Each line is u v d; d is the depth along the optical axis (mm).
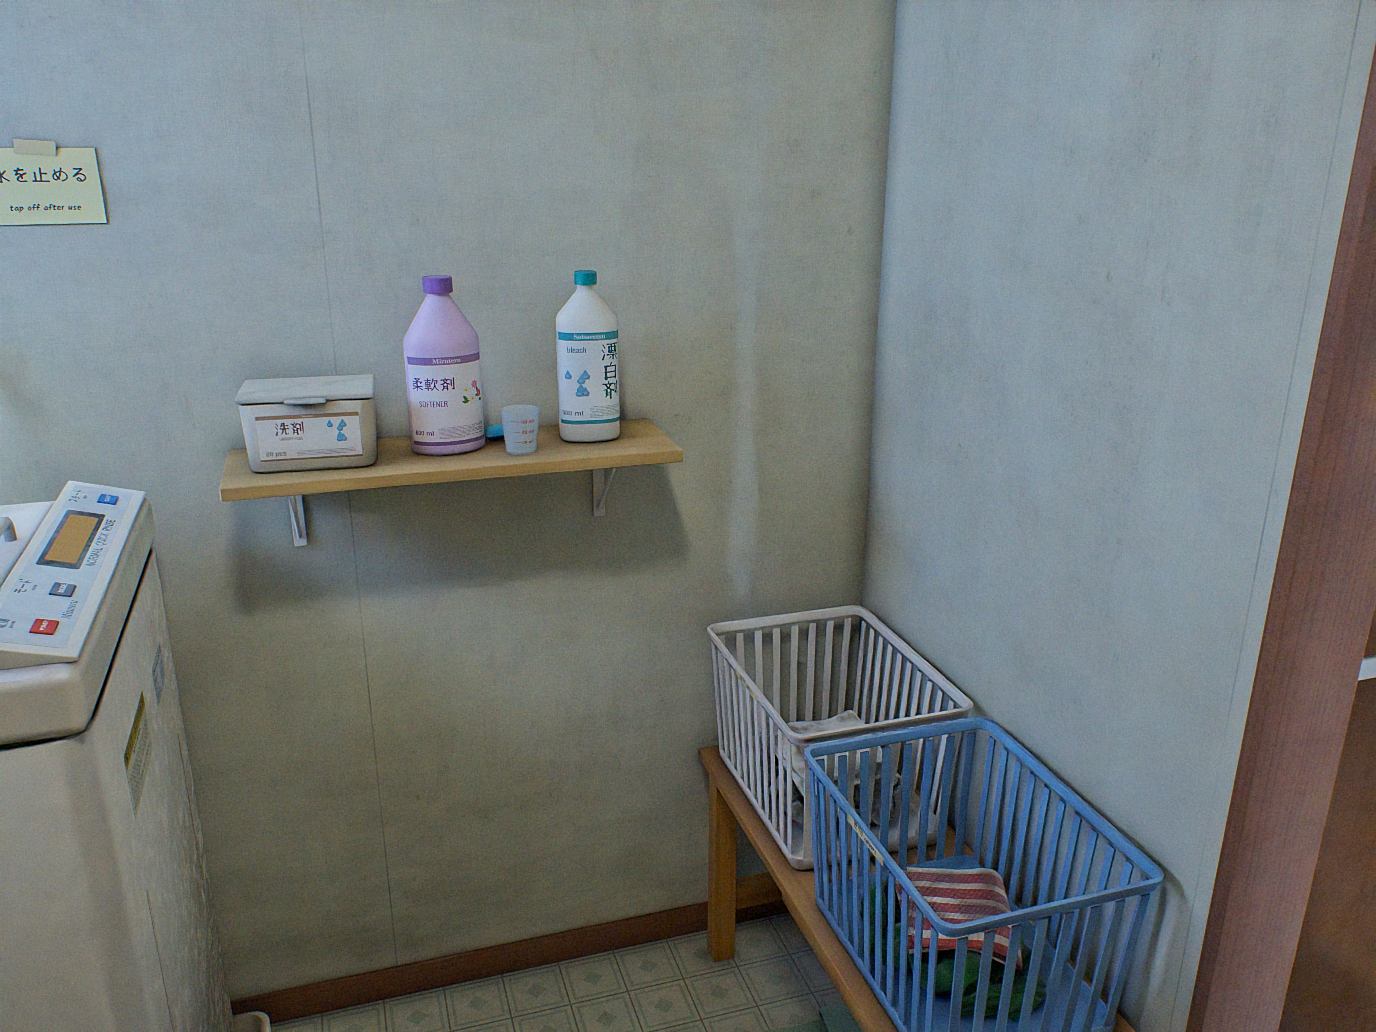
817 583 1937
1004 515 1520
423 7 1464
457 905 1920
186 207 1453
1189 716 1217
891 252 1747
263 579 1638
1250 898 1193
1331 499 1043
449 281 1486
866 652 1977
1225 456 1130
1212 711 1183
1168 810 1264
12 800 1026
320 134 1474
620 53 1558
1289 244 1029
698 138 1629
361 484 1453
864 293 1789
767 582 1905
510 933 1972
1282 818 1167
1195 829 1225
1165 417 1206
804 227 1723
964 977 1330
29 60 1350
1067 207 1328
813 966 2012
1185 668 1215
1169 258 1177
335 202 1506
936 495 1689
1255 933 1215
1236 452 1116
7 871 1046
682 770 1974
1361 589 1094
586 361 1565
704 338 1730
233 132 1442
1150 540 1248
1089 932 1241
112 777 1098
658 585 1842
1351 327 984
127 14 1366
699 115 1619
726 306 1725
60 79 1366
